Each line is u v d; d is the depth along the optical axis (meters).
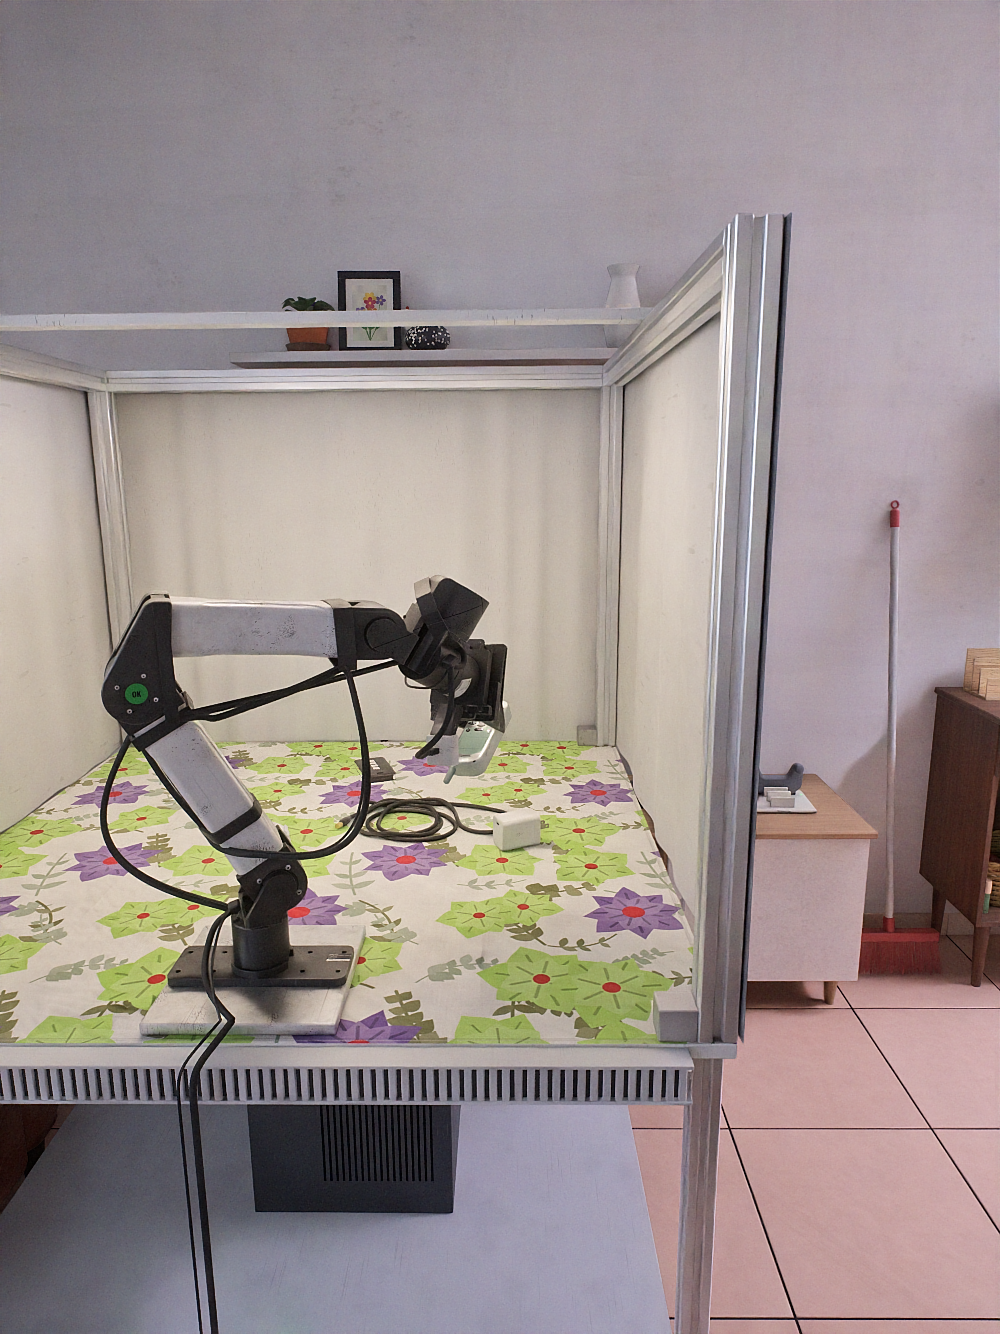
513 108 2.199
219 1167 1.486
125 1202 1.415
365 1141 1.362
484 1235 1.348
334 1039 0.894
